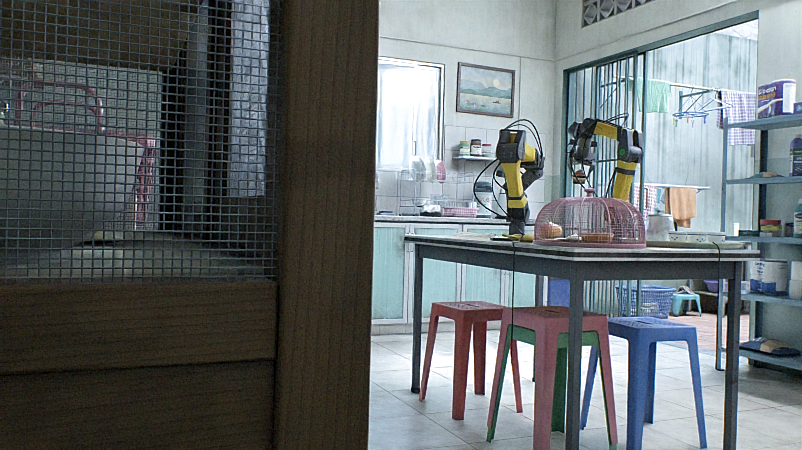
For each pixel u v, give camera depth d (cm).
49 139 30.3
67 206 31.8
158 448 26.5
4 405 24.4
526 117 591.0
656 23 491.0
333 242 28.3
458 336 286.5
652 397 283.2
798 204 386.9
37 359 24.5
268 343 27.7
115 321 25.5
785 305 392.8
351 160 28.6
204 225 62.0
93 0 25.7
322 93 28.1
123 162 34.2
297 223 27.7
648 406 285.9
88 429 25.5
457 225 500.0
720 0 439.8
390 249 479.8
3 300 24.0
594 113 619.5
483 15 572.7
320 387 28.2
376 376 355.9
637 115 639.2
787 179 356.1
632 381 248.3
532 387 341.5
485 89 573.6
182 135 89.1
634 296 626.4
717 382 363.6
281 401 27.7
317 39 28.0
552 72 600.9
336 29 28.3
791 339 388.9
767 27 407.8
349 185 28.6
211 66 60.7
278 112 28.5
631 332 251.6
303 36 27.7
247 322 27.4
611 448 239.4
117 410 25.9
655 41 491.2
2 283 24.6
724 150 392.6
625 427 278.4
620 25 525.7
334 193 28.3
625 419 289.9
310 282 28.0
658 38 488.9
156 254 43.3
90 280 26.5
